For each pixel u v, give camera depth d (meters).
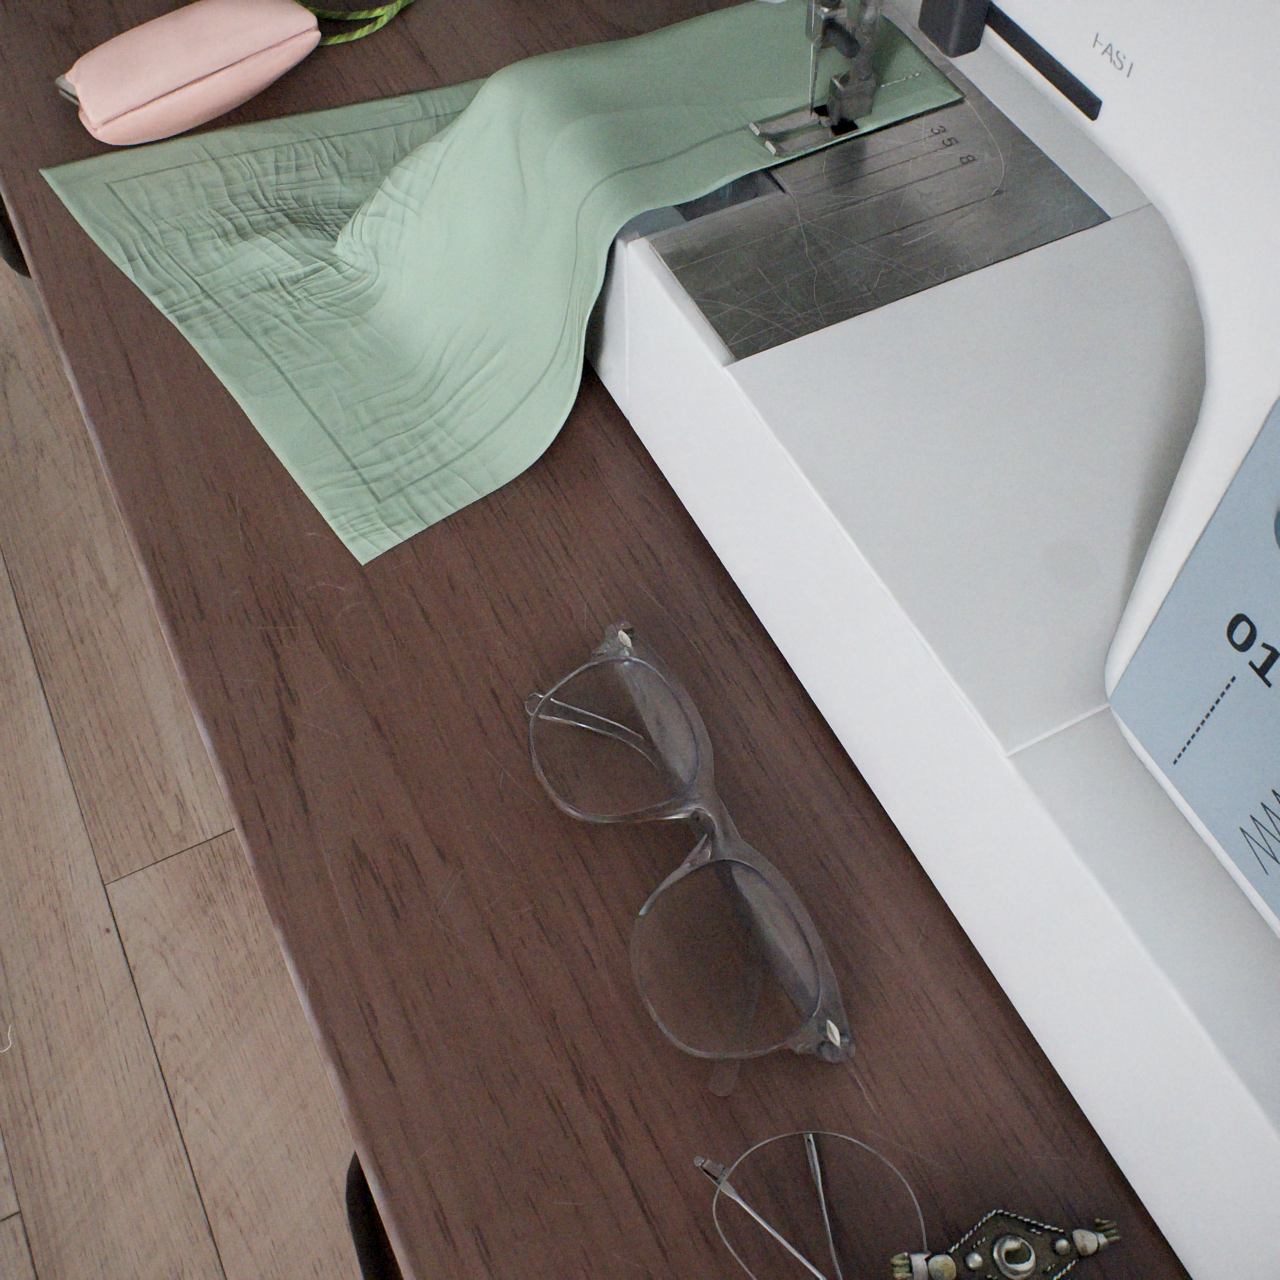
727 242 0.401
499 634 0.432
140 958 1.150
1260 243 0.212
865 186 0.415
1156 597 0.272
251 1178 1.053
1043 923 0.324
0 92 0.584
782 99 0.436
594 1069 0.358
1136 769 0.309
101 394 0.488
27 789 1.236
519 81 0.438
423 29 0.607
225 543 0.452
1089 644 0.325
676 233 0.404
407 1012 0.366
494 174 0.462
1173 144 0.220
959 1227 0.336
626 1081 0.356
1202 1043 0.277
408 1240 0.335
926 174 0.418
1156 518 0.345
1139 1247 0.333
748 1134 0.348
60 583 1.360
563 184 0.421
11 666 1.307
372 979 0.371
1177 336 0.380
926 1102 0.352
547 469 0.468
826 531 0.353
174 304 0.512
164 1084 1.093
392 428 0.478
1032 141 0.427
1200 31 0.206
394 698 0.419
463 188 0.467
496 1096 0.354
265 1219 1.037
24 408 1.488
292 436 0.476
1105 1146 0.346
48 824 1.217
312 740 0.411
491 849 0.392
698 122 0.428
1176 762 0.285
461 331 0.484
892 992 0.368
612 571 0.445
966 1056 0.359
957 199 0.411
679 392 0.413
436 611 0.436
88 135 0.568
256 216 0.538
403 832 0.395
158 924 1.166
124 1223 1.035
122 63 0.526
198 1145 1.067
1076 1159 0.344
